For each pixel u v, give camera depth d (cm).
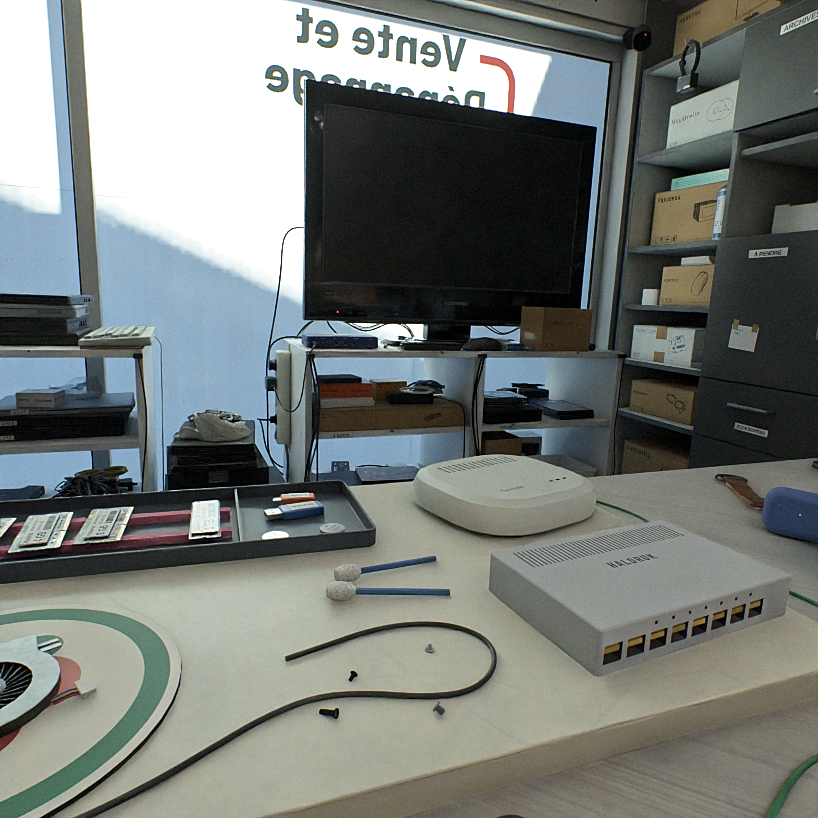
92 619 32.9
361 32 188.2
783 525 53.7
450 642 32.5
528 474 53.9
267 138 184.6
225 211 184.4
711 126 190.0
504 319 188.0
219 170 181.6
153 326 183.5
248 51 178.1
